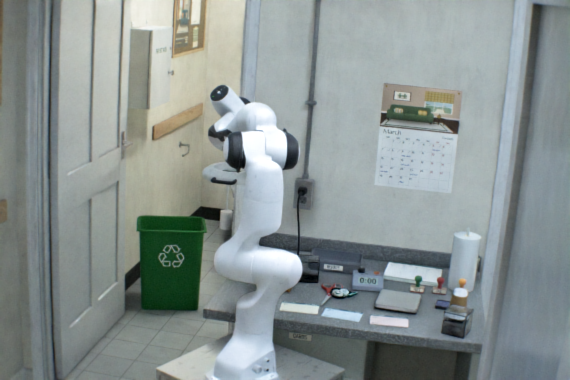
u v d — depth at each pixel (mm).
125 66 4231
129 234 4991
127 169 4837
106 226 4252
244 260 2286
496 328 1337
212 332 4497
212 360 2453
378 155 3159
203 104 6314
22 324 3642
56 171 3541
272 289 2284
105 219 4227
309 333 2652
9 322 3523
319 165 3213
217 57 6255
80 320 3966
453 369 3312
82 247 3947
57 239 3619
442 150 3109
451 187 3136
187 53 5697
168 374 2345
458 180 3127
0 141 3292
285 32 3114
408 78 3071
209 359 2458
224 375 2302
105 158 4099
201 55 6099
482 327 2642
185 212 6158
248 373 2306
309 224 3277
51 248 3636
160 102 4830
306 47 3113
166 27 4828
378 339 2571
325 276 3025
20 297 3609
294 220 3284
